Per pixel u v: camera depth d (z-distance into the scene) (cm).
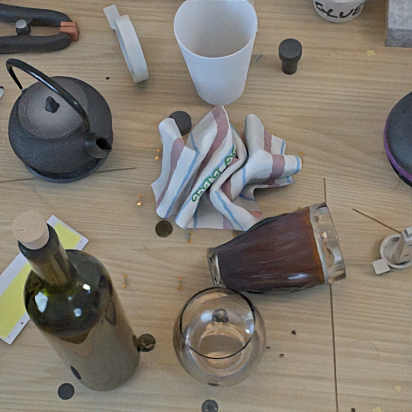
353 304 94.8
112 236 99.5
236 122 104.6
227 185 96.9
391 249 97.1
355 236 98.0
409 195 99.7
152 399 91.7
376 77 106.2
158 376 92.7
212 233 99.0
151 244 98.8
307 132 103.6
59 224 99.9
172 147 94.7
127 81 107.7
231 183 96.7
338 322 94.1
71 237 99.1
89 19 111.8
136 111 105.9
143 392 92.1
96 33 110.9
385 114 104.1
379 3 110.6
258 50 108.6
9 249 99.5
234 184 96.5
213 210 99.6
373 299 94.9
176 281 96.9
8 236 100.1
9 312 95.9
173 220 99.9
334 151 102.4
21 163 103.9
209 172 95.0
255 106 105.4
